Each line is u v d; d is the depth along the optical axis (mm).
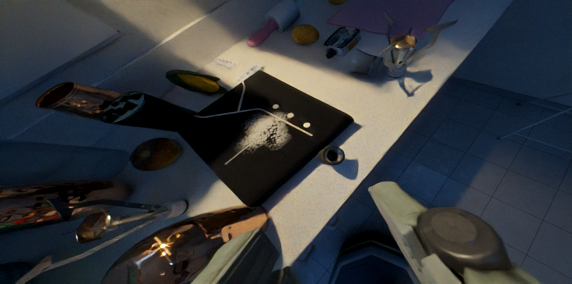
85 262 224
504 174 932
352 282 641
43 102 227
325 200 208
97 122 312
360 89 278
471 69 1062
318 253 911
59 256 234
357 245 758
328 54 305
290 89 260
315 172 226
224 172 211
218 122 252
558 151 938
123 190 246
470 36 290
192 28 328
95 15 247
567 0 589
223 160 220
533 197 864
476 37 287
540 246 777
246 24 396
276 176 198
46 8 215
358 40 328
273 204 216
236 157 217
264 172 202
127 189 253
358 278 644
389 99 260
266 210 213
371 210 962
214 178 248
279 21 360
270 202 218
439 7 332
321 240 936
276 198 219
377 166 1070
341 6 404
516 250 784
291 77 320
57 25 228
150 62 314
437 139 1083
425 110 1192
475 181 940
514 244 795
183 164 270
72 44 245
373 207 967
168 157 260
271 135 226
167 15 300
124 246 225
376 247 705
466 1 334
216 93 318
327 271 869
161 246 115
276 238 198
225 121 250
